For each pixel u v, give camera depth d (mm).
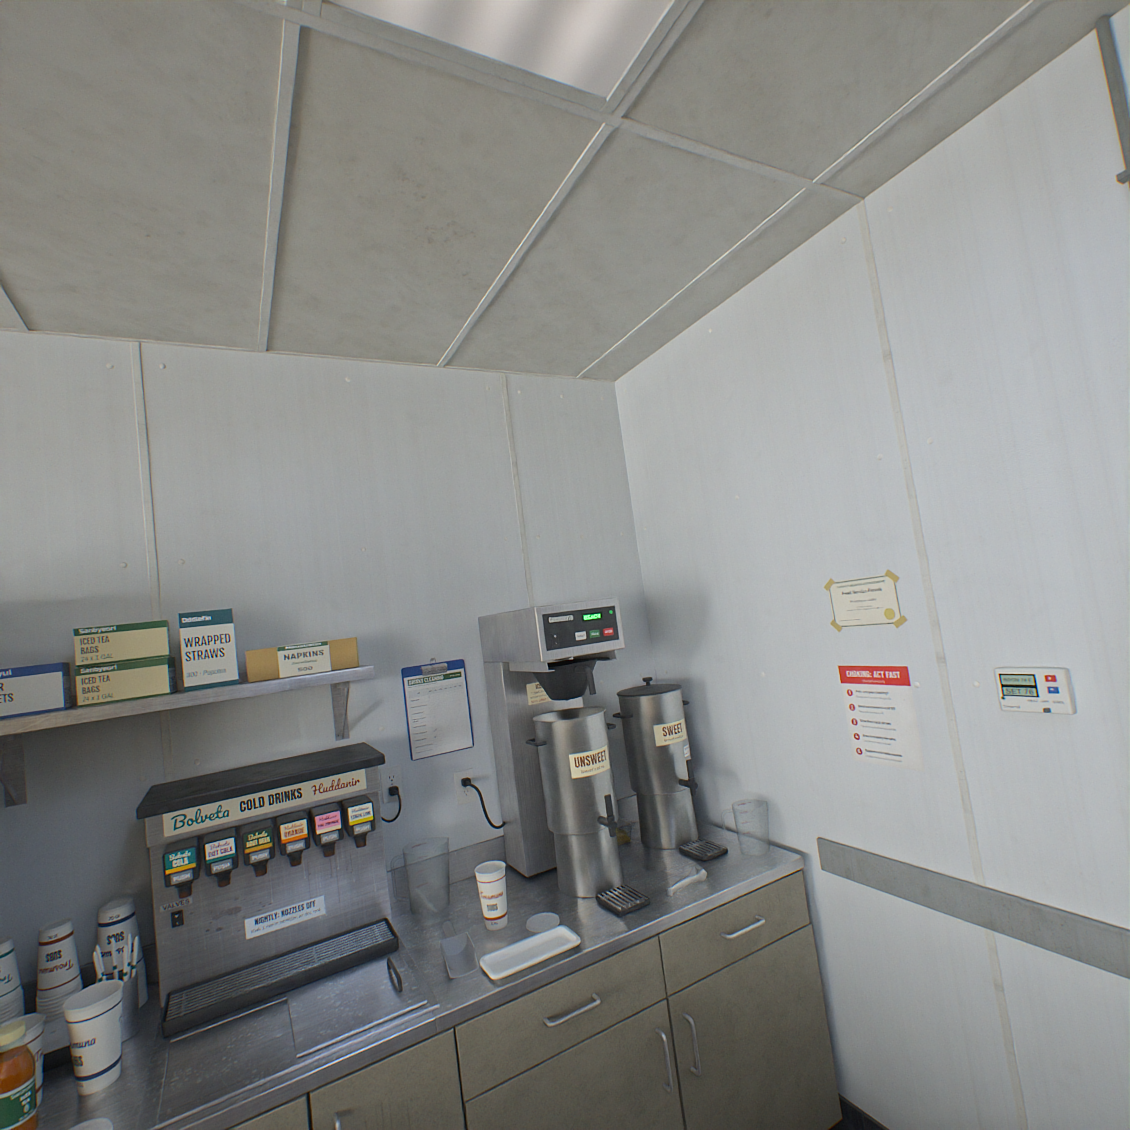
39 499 1715
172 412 1896
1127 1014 1278
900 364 1590
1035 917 1399
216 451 1939
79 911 1642
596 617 1905
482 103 1190
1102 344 1229
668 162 1415
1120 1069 1296
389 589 2137
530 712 2110
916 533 1586
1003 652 1431
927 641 1585
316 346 2056
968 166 1416
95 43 983
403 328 2013
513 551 2380
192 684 1658
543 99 1193
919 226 1522
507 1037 1438
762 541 2043
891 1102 1782
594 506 2583
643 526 2613
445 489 2282
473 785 2090
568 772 1871
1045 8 1144
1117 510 1229
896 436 1615
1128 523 1215
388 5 982
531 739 1962
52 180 1239
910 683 1632
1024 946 1438
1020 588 1390
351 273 1679
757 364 2004
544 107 1218
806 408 1852
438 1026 1370
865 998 1831
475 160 1333
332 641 1807
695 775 2440
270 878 1686
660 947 1665
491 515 2356
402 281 1747
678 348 2333
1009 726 1432
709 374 2199
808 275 1810
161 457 1866
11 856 1593
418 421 2267
